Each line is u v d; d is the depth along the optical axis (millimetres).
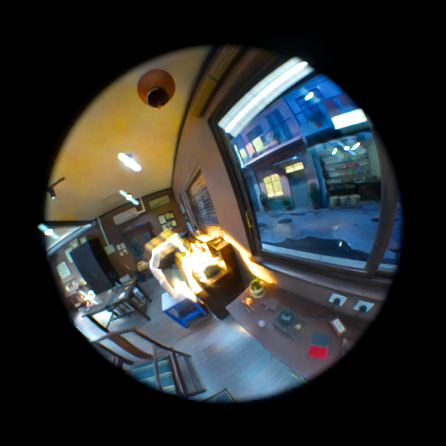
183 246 1145
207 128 532
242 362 375
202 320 1006
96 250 1358
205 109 436
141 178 1522
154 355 222
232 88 240
